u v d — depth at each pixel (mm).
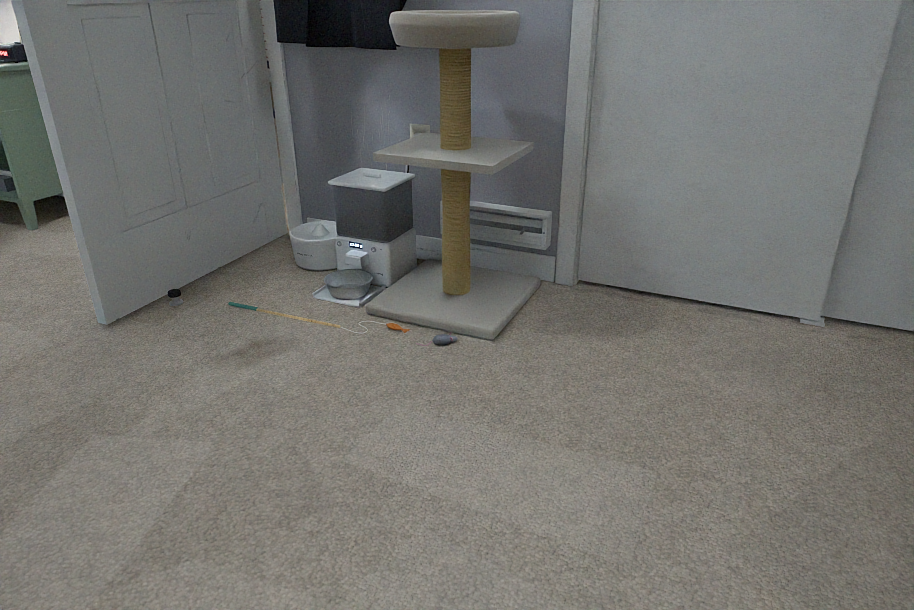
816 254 1752
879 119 1607
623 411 1451
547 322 1840
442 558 1078
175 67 1876
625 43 1748
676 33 1687
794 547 1097
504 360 1652
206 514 1169
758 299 1862
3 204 2865
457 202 1805
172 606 995
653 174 1850
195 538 1118
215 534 1126
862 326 1813
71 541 1113
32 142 2485
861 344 1722
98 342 1741
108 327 1818
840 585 1027
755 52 1630
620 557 1079
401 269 2078
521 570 1055
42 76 1528
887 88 1576
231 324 1833
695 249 1882
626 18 1723
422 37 1533
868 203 1688
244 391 1527
